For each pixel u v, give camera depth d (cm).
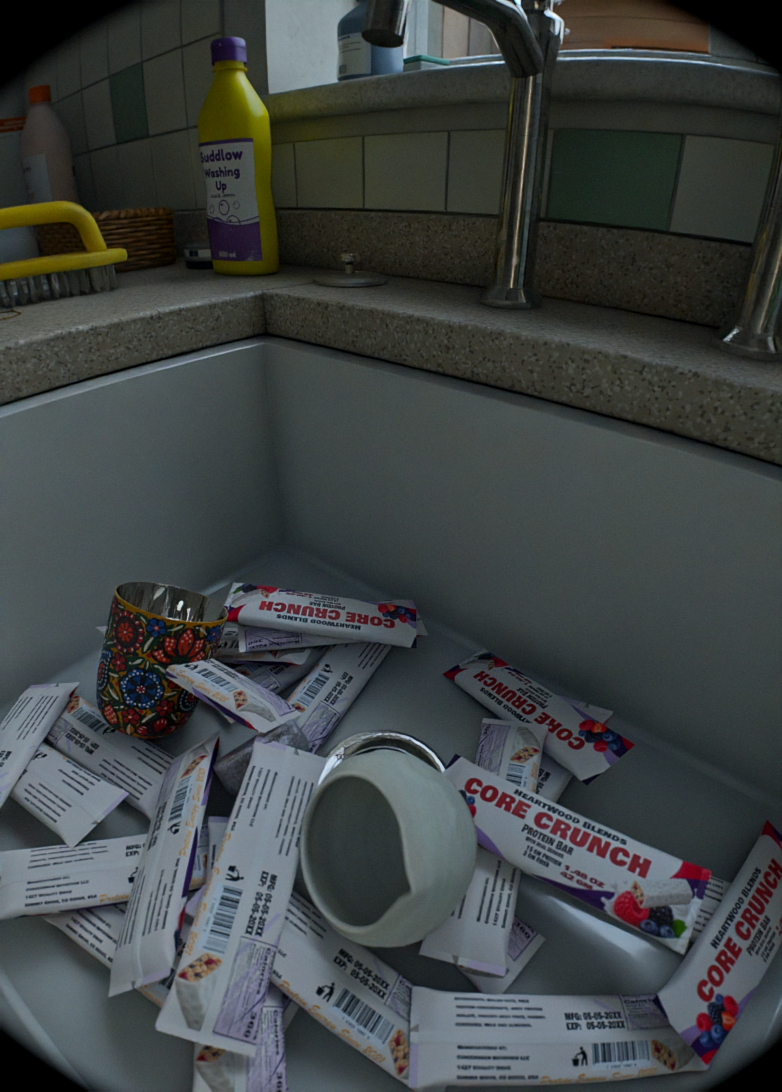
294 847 26.5
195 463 45.1
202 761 31.2
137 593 37.8
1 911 24.1
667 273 38.2
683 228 36.7
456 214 48.0
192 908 24.5
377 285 48.4
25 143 63.9
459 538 41.5
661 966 25.7
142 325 38.7
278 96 49.9
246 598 40.5
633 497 31.3
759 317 30.3
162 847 26.6
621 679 37.6
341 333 42.3
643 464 30.1
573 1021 22.5
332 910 25.2
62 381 35.7
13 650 37.8
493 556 40.1
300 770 29.7
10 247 65.1
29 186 68.3
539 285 44.9
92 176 80.1
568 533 35.2
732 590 29.8
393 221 50.6
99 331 36.4
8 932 25.8
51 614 39.4
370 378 40.1
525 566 38.7
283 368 45.8
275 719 32.4
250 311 45.7
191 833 26.9
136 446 40.3
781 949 25.7
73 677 41.8
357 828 29.5
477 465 37.4
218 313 43.4
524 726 34.7
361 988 23.3
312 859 26.9
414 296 43.6
